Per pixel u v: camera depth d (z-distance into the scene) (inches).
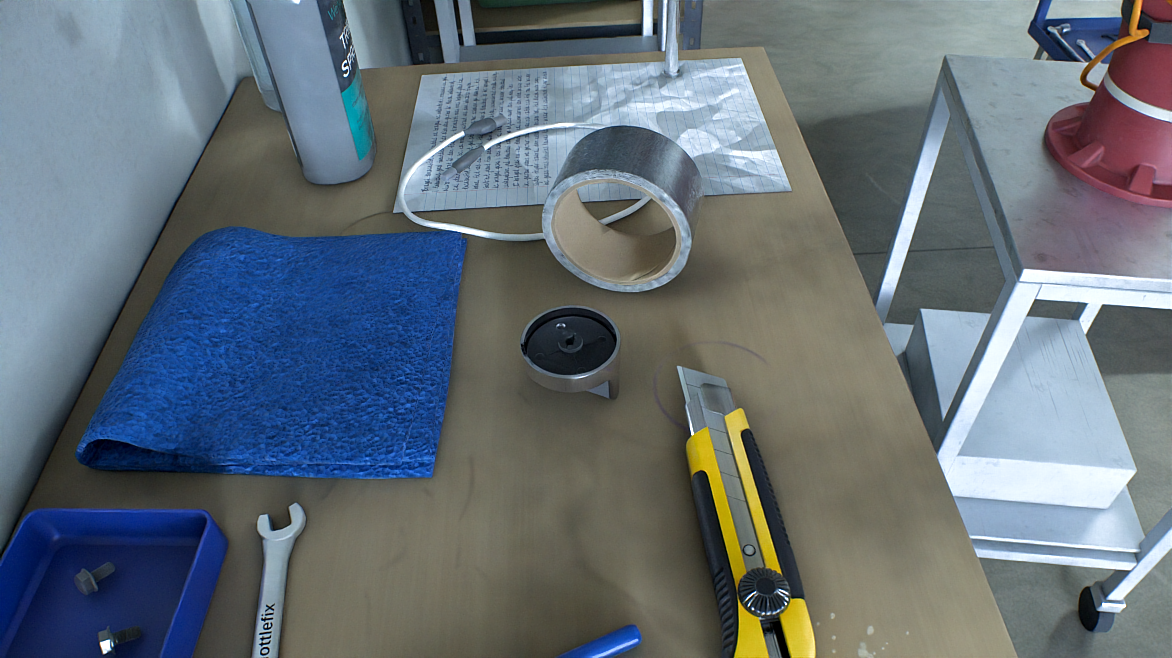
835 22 108.93
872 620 14.46
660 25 57.48
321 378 18.53
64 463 17.59
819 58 101.87
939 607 14.57
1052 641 48.94
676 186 18.61
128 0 22.21
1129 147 33.49
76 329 19.25
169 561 15.73
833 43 104.64
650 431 17.66
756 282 20.88
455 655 14.32
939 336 50.30
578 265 20.52
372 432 17.36
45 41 18.45
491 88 28.35
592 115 26.82
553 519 16.21
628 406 18.17
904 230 50.43
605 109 27.06
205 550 14.94
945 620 14.39
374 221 23.30
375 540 16.01
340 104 22.93
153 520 15.59
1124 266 30.67
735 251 21.77
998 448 44.20
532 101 27.61
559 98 27.68
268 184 24.85
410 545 15.91
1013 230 32.41
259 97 28.74
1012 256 31.88
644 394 18.40
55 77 18.80
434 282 20.65
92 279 20.02
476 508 16.46
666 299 20.56
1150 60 31.42
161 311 19.23
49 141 18.50
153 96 23.46
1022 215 33.07
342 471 17.07
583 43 59.60
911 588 14.86
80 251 19.57
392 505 16.57
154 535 15.99
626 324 19.99
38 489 17.12
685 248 19.20
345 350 19.15
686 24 62.26
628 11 63.02
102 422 16.79
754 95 27.37
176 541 16.00
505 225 22.93
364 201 24.01
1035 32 89.08
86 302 19.72
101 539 16.07
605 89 28.00
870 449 17.09
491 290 21.04
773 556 14.74
